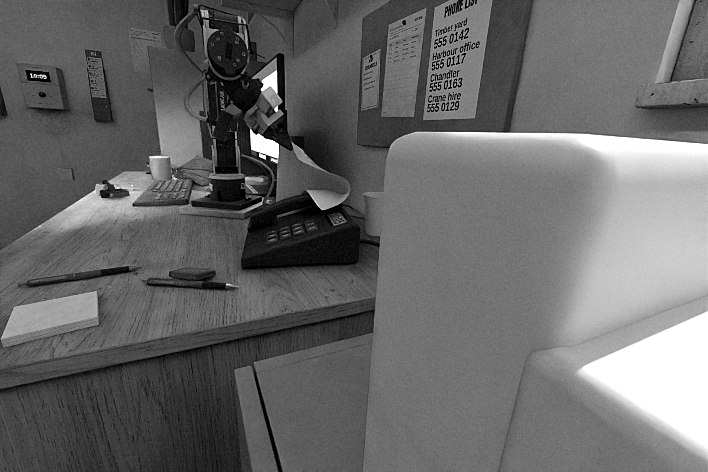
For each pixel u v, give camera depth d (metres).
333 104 1.165
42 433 0.336
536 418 0.055
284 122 0.621
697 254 0.068
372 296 0.465
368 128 0.919
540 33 0.470
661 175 0.053
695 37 0.350
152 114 2.593
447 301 0.073
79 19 2.258
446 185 0.070
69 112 2.374
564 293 0.052
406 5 0.717
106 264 0.525
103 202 0.940
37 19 2.171
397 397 0.096
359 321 0.480
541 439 0.054
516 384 0.059
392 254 0.092
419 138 0.081
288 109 1.698
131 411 0.370
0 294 0.419
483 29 0.539
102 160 2.539
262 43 2.113
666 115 0.354
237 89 0.589
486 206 0.060
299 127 1.554
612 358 0.053
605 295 0.055
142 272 0.503
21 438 0.329
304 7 1.346
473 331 0.066
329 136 1.225
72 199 2.527
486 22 0.532
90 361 0.327
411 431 0.091
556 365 0.052
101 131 2.485
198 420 0.411
